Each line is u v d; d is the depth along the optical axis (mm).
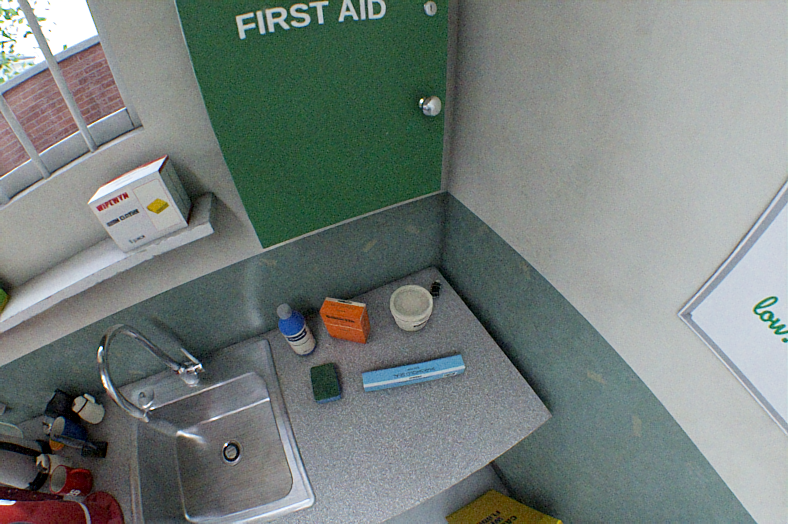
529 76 390
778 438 149
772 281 159
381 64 343
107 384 344
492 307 772
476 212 689
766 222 155
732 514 190
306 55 294
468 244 778
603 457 483
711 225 220
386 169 467
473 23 432
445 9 317
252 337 792
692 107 195
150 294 535
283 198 414
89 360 527
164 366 690
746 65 125
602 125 316
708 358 249
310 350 741
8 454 305
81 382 546
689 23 153
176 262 528
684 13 152
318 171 413
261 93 301
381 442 587
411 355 746
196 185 457
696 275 253
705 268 240
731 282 207
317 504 484
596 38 260
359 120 388
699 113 191
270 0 230
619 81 264
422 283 922
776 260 152
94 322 483
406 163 477
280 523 447
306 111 344
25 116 1304
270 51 271
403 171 485
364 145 419
